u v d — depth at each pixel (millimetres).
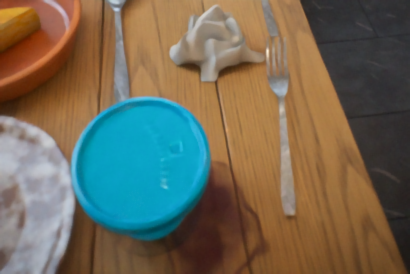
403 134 1256
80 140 322
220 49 463
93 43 512
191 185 303
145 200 296
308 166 409
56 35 509
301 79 477
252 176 402
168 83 474
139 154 319
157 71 485
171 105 343
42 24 521
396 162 1197
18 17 482
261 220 375
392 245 362
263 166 409
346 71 1410
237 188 393
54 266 330
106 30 526
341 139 428
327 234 368
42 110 449
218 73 475
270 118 444
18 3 546
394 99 1337
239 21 537
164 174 308
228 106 453
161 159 316
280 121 432
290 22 536
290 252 358
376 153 1215
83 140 322
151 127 334
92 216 286
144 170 310
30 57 487
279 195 390
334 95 463
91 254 358
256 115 446
